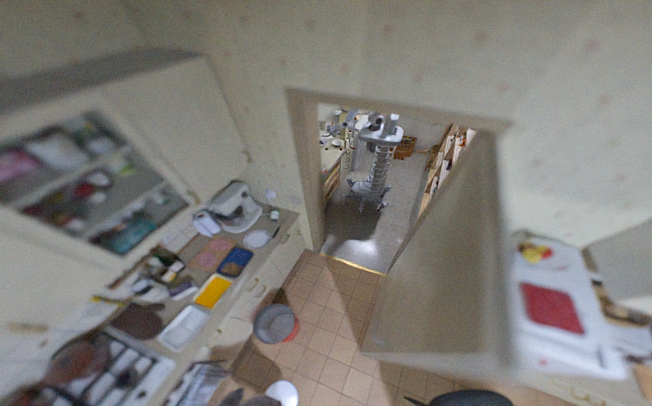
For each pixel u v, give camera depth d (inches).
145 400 41.40
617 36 21.03
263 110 43.50
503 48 24.43
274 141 49.68
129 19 36.74
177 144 38.59
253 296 66.27
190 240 65.14
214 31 34.13
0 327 26.54
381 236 107.89
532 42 23.29
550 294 36.35
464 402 53.44
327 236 107.55
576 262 40.89
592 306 35.50
